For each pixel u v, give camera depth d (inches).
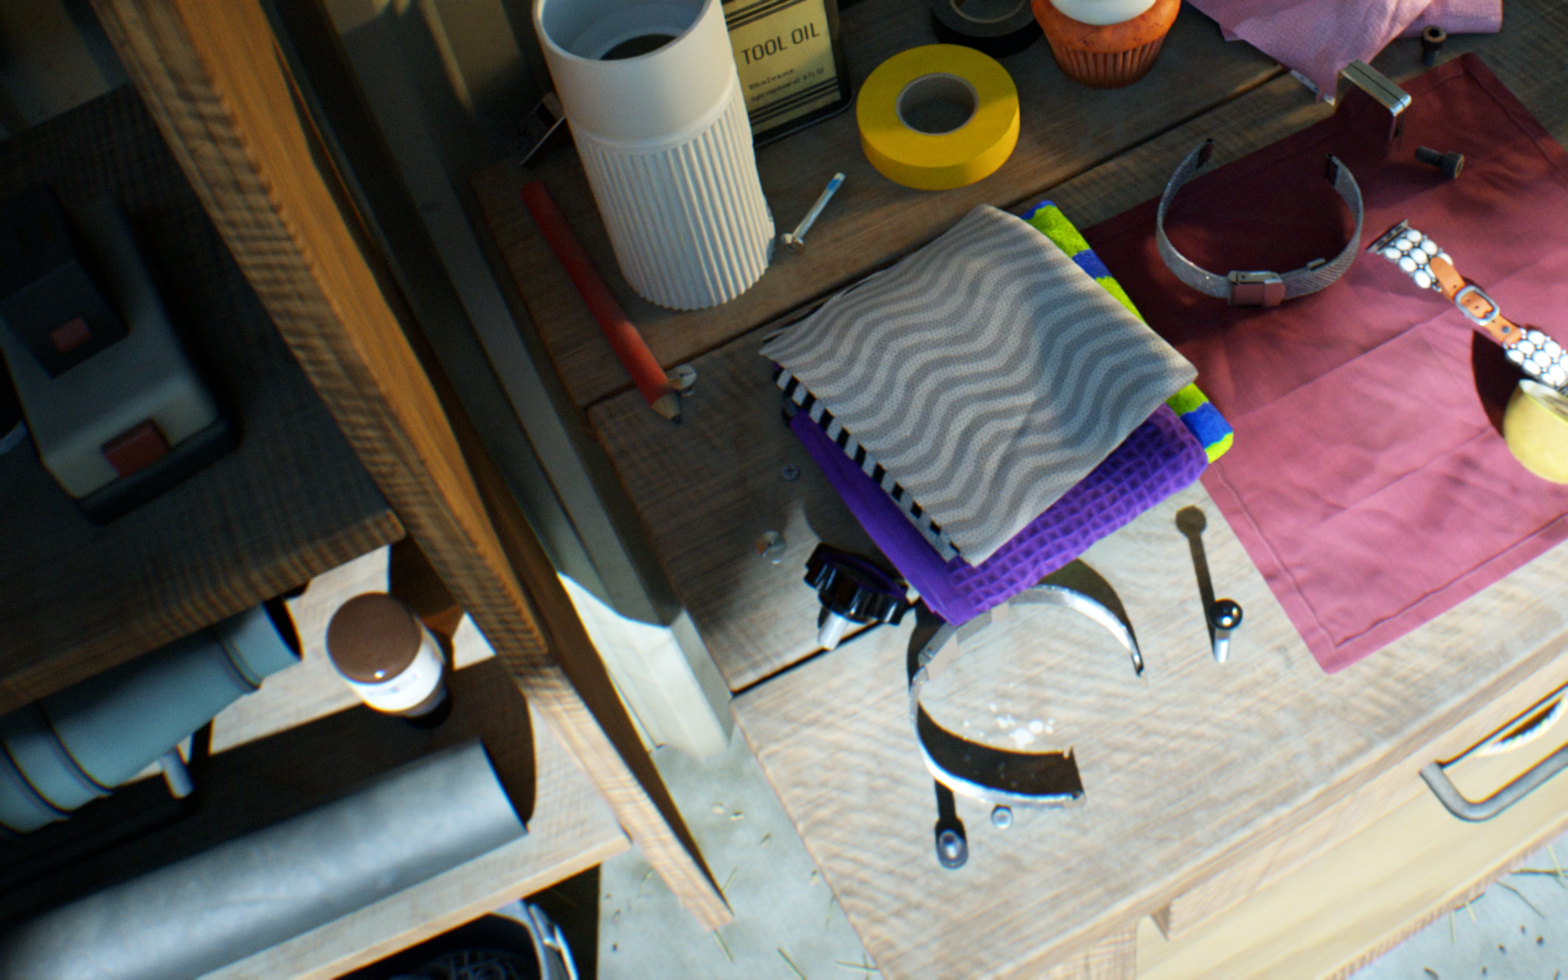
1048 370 31.75
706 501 31.34
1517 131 36.57
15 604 23.30
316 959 33.04
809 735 28.22
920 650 29.29
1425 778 30.31
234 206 19.83
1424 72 37.84
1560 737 51.57
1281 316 33.71
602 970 54.87
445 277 38.73
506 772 36.42
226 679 33.88
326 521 24.55
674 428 32.41
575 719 31.31
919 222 35.57
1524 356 32.67
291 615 36.81
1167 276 34.45
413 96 35.04
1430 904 48.10
